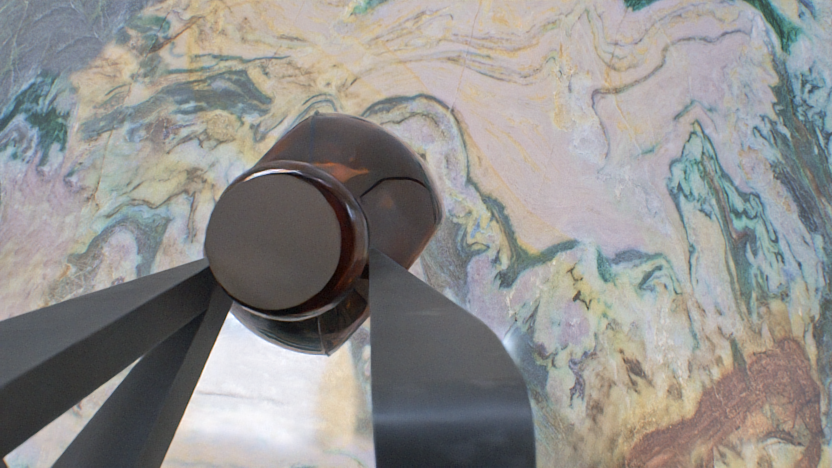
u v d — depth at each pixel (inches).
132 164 15.67
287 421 13.61
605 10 16.95
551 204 15.15
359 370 13.94
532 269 14.64
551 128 15.82
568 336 14.12
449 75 16.36
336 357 14.04
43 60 16.70
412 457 2.73
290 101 16.18
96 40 16.88
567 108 16.00
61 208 15.31
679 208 15.07
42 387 3.21
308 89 16.29
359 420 13.60
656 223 14.96
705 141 15.64
